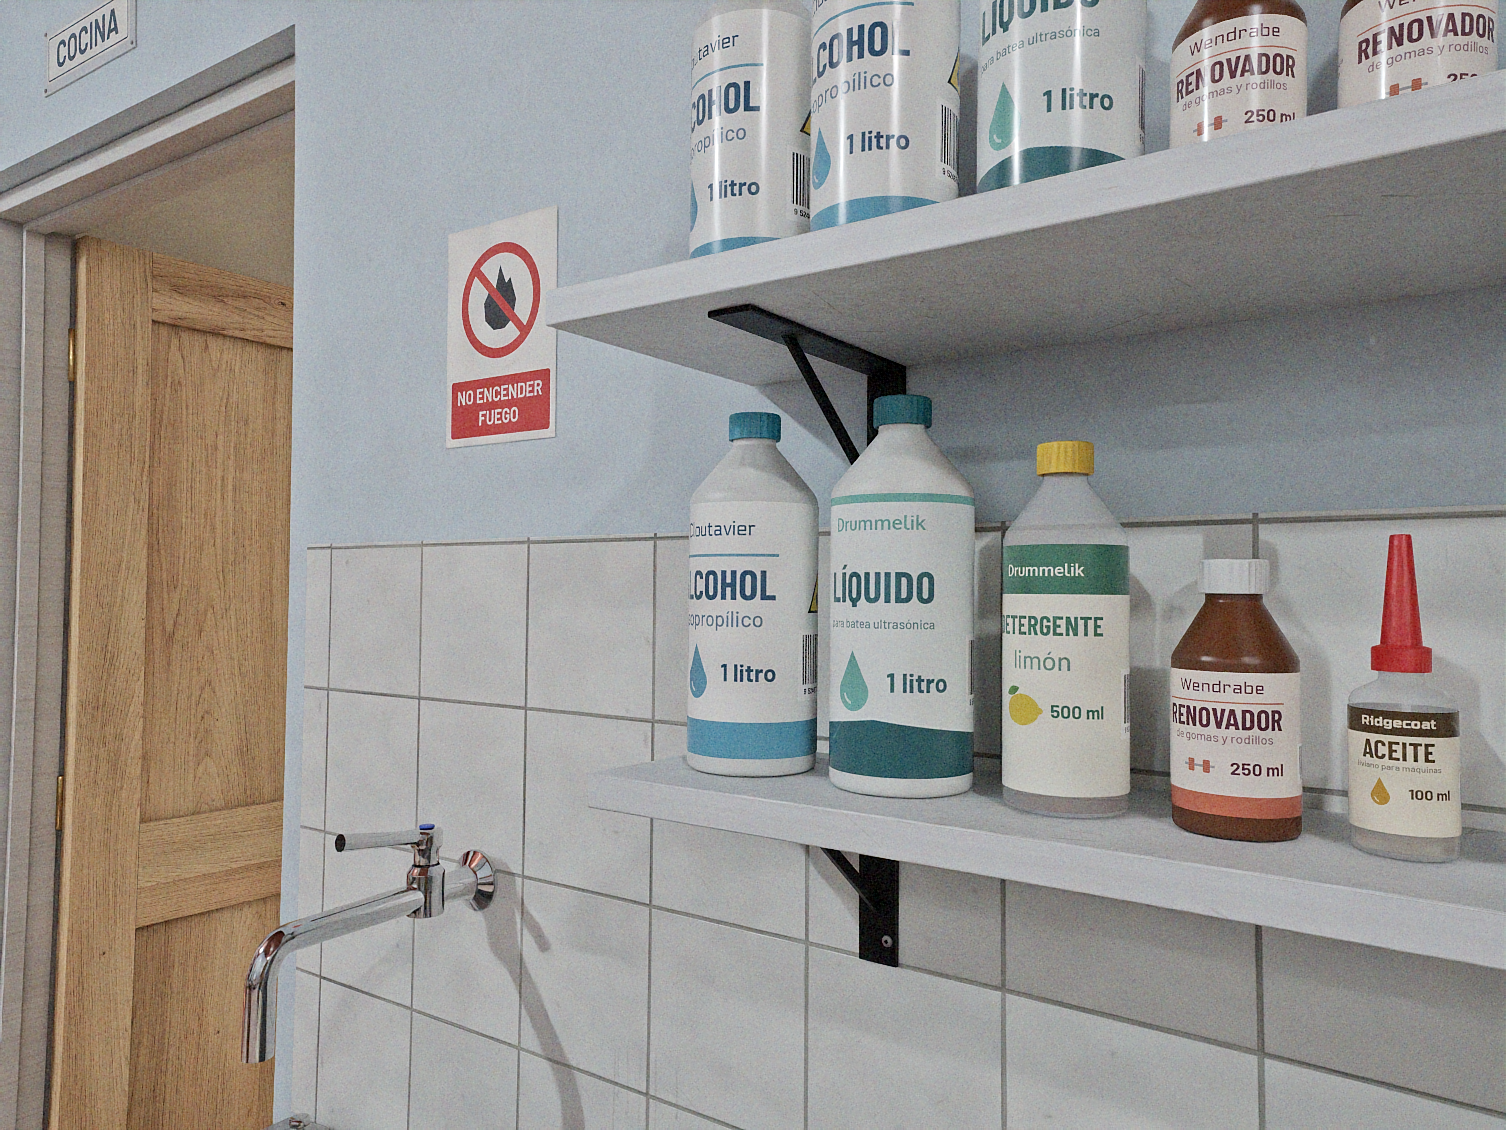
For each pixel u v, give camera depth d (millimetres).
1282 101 486
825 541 773
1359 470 587
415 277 1068
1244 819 503
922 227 499
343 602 1112
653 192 888
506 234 991
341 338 1138
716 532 668
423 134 1066
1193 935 622
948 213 492
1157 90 654
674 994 843
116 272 1856
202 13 1314
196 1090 1971
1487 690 545
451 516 1028
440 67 1052
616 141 914
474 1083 975
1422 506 570
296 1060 1135
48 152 1571
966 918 703
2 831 1755
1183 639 535
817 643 697
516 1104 942
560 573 929
